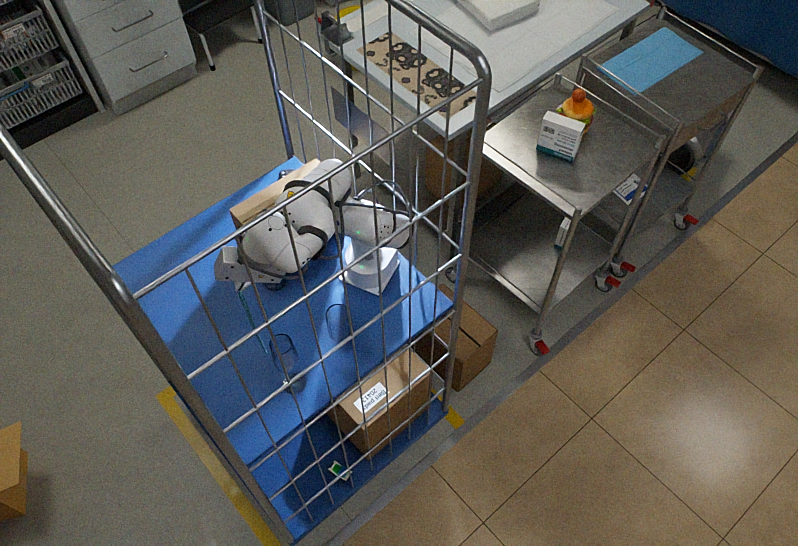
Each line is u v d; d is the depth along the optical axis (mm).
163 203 3190
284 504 2231
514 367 2706
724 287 2909
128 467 2492
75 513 2401
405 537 2348
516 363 2715
